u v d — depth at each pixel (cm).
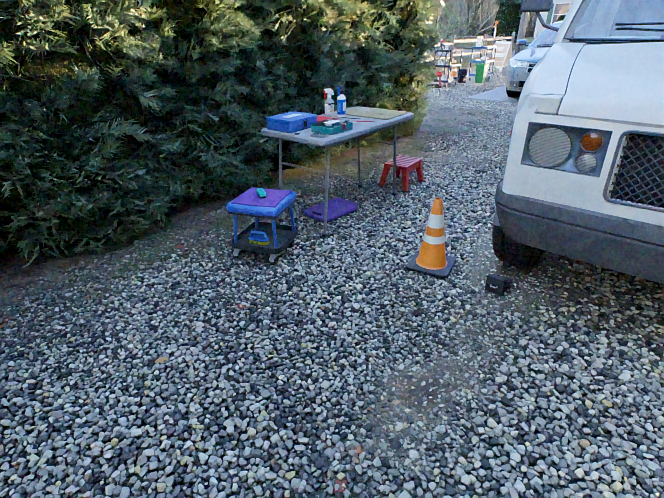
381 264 281.4
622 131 161.5
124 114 296.0
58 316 233.4
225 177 365.2
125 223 299.9
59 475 149.7
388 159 501.0
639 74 170.7
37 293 254.4
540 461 153.9
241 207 267.2
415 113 589.2
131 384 188.1
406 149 537.8
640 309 233.3
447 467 152.3
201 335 218.2
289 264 282.0
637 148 161.4
